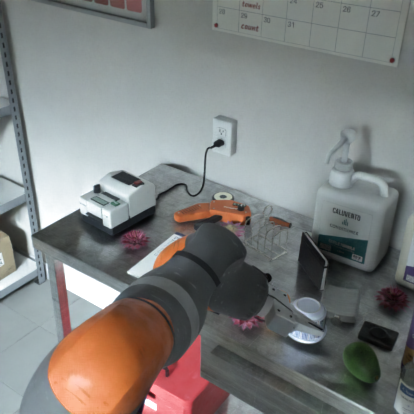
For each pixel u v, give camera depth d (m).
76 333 0.745
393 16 1.534
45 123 2.588
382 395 1.324
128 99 2.226
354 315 1.497
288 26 1.716
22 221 3.038
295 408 1.438
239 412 2.153
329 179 1.670
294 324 1.115
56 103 2.488
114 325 0.741
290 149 1.886
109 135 2.373
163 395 1.986
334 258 1.719
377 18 1.560
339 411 1.348
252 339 1.460
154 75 2.100
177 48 1.990
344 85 1.691
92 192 1.866
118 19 2.061
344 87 1.693
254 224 1.727
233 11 1.803
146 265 1.696
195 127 2.086
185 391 1.971
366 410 1.295
